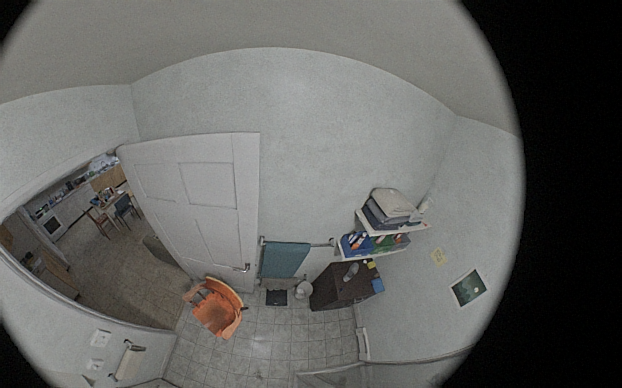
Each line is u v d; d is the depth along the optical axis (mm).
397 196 512
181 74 516
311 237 951
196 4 140
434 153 377
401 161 503
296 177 718
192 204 709
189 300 918
